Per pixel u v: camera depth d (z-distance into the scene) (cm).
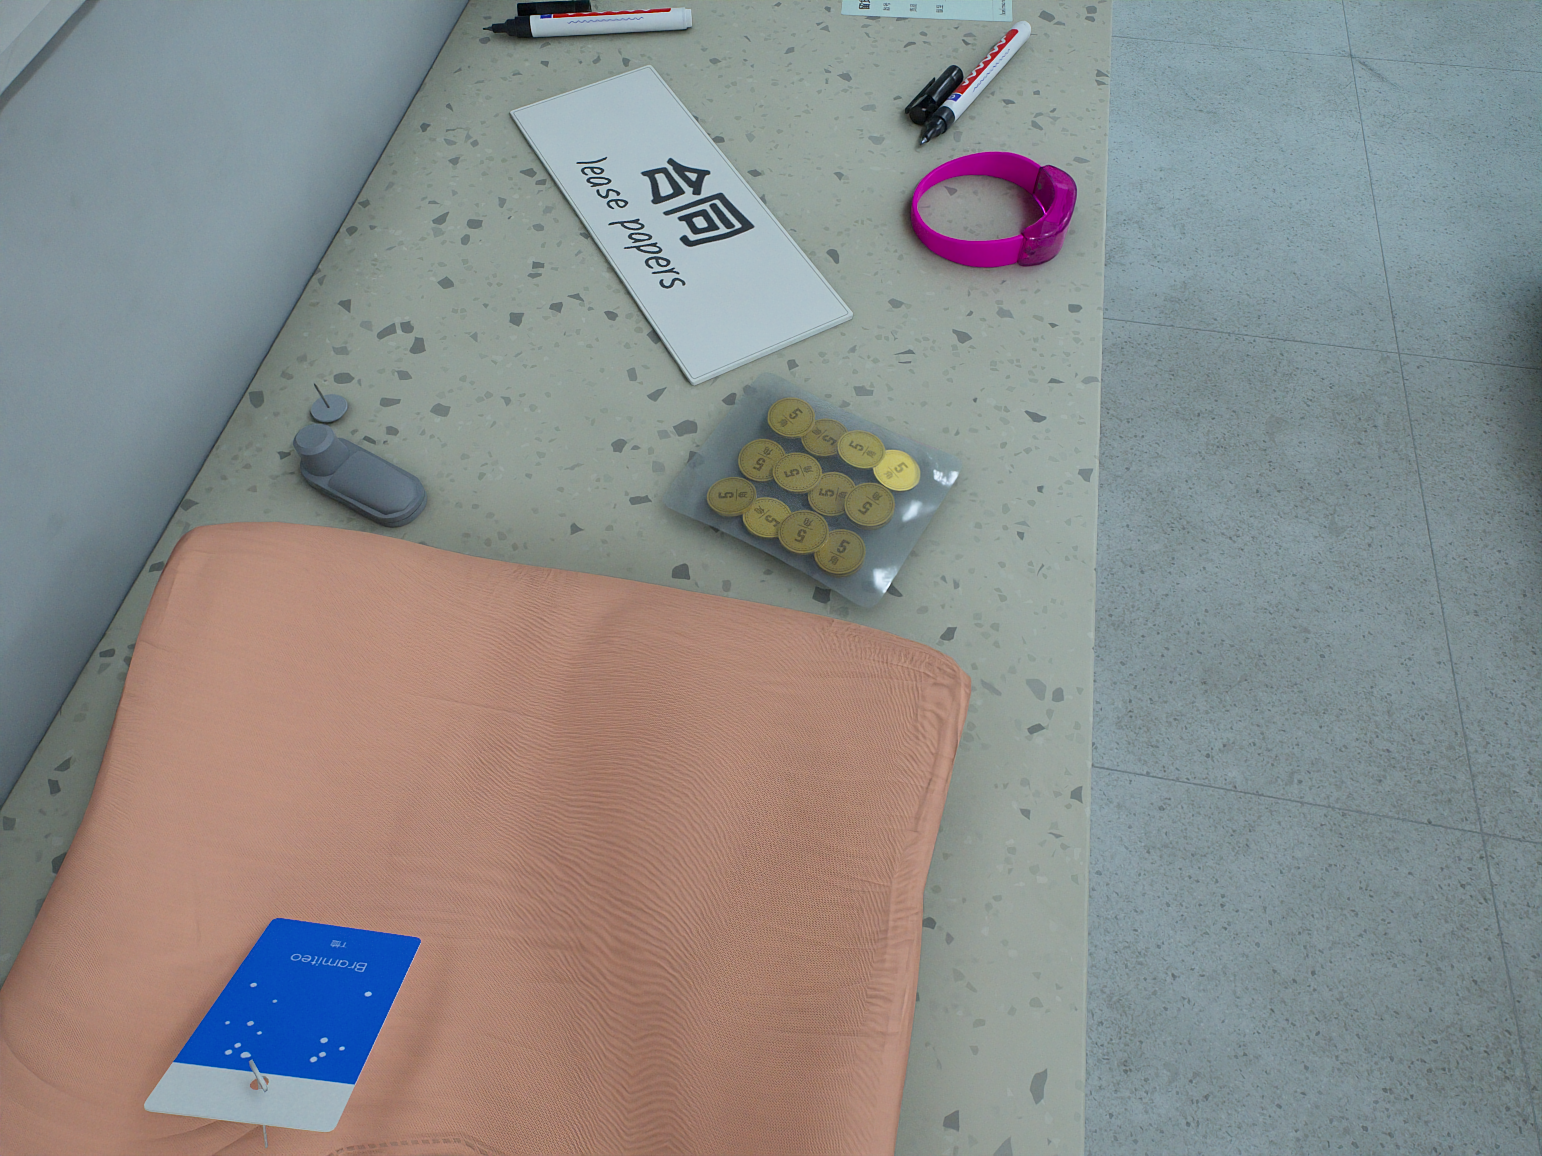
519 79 56.5
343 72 49.3
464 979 30.9
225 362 43.9
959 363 45.7
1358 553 145.3
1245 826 125.5
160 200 38.9
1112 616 140.5
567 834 32.2
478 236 50.2
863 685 32.0
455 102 55.5
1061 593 39.6
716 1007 28.1
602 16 57.6
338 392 45.1
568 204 51.3
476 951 31.3
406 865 32.3
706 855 30.1
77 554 37.5
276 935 30.2
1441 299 170.1
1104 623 139.9
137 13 36.6
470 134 54.1
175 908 29.7
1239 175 186.4
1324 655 137.2
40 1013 27.8
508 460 43.2
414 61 55.6
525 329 47.0
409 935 31.4
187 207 40.3
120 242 37.3
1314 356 164.1
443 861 32.4
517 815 33.0
